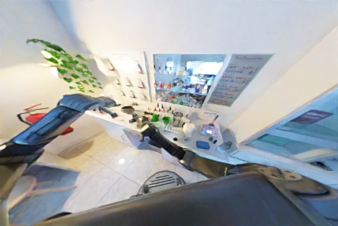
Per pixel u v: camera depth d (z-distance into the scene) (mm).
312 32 335
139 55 640
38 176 818
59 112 204
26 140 196
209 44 468
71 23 684
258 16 354
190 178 905
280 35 366
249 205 73
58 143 959
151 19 486
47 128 202
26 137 192
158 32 515
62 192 728
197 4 391
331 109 457
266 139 613
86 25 650
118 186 795
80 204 673
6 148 181
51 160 722
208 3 378
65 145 1025
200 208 69
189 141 561
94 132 1300
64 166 746
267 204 74
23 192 491
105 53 740
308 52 368
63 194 718
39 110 760
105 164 969
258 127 475
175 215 64
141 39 576
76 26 686
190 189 82
